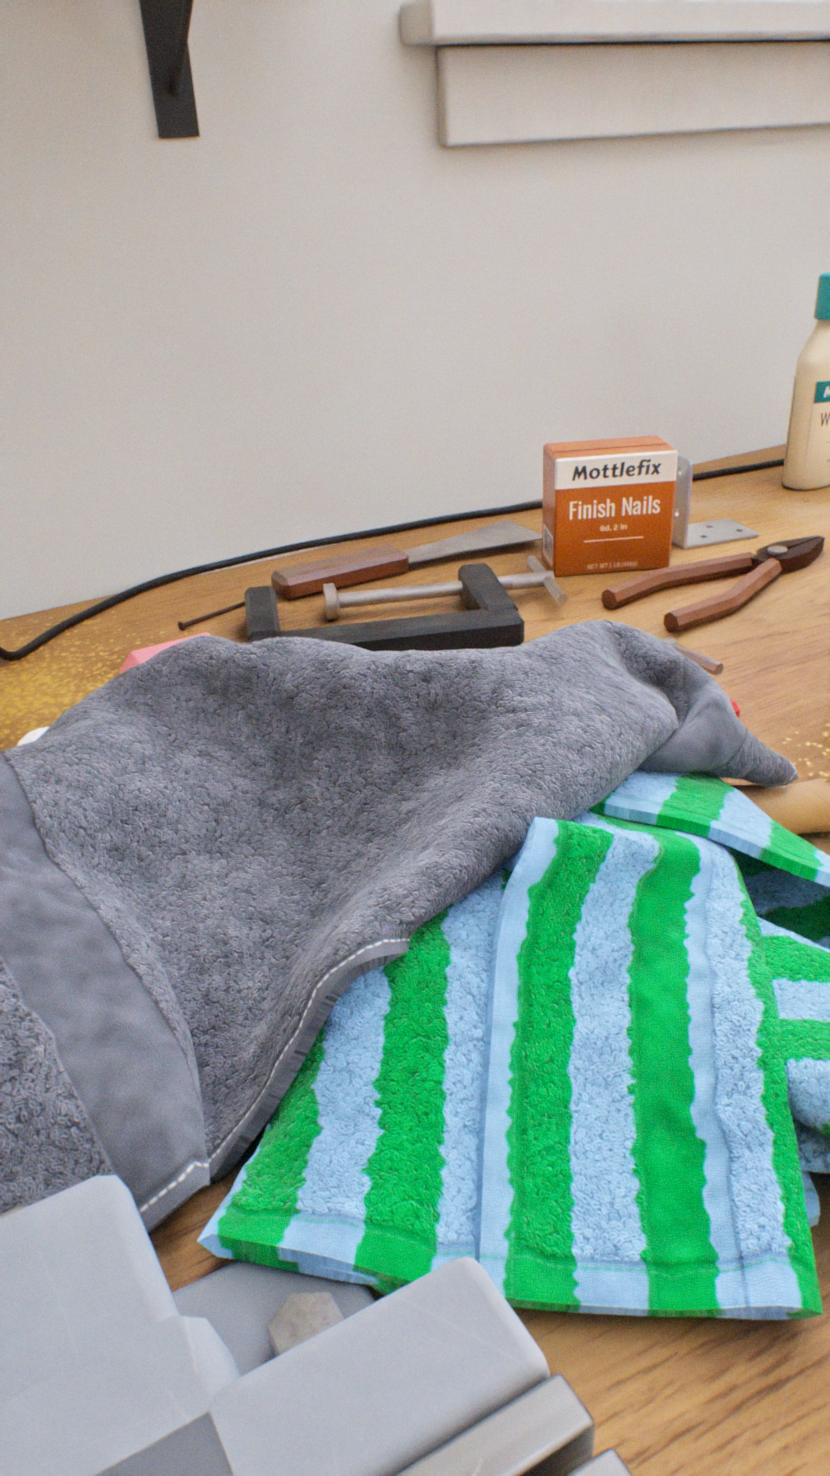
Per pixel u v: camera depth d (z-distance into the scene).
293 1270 0.253
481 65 0.680
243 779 0.388
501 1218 0.260
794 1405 0.236
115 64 0.594
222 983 0.332
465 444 0.804
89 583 0.705
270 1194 0.267
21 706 0.559
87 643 0.630
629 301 0.824
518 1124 0.276
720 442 0.930
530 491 0.851
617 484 0.660
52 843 0.341
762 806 0.409
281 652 0.398
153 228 0.637
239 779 0.388
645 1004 0.298
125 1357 0.125
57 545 0.685
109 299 0.641
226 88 0.626
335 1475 0.113
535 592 0.665
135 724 0.395
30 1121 0.280
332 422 0.744
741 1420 0.233
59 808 0.346
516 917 0.303
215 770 0.389
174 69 0.594
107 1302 0.186
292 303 0.697
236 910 0.350
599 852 0.310
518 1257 0.255
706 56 0.756
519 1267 0.254
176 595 0.692
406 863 0.322
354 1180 0.264
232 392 0.701
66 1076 0.288
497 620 0.580
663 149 0.785
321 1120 0.281
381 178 0.692
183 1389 0.121
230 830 0.374
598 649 0.392
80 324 0.639
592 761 0.342
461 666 0.368
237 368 0.696
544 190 0.752
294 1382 0.121
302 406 0.728
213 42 0.613
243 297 0.680
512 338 0.787
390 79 0.670
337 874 0.356
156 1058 0.292
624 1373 0.244
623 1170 0.272
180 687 0.405
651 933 0.313
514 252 0.760
